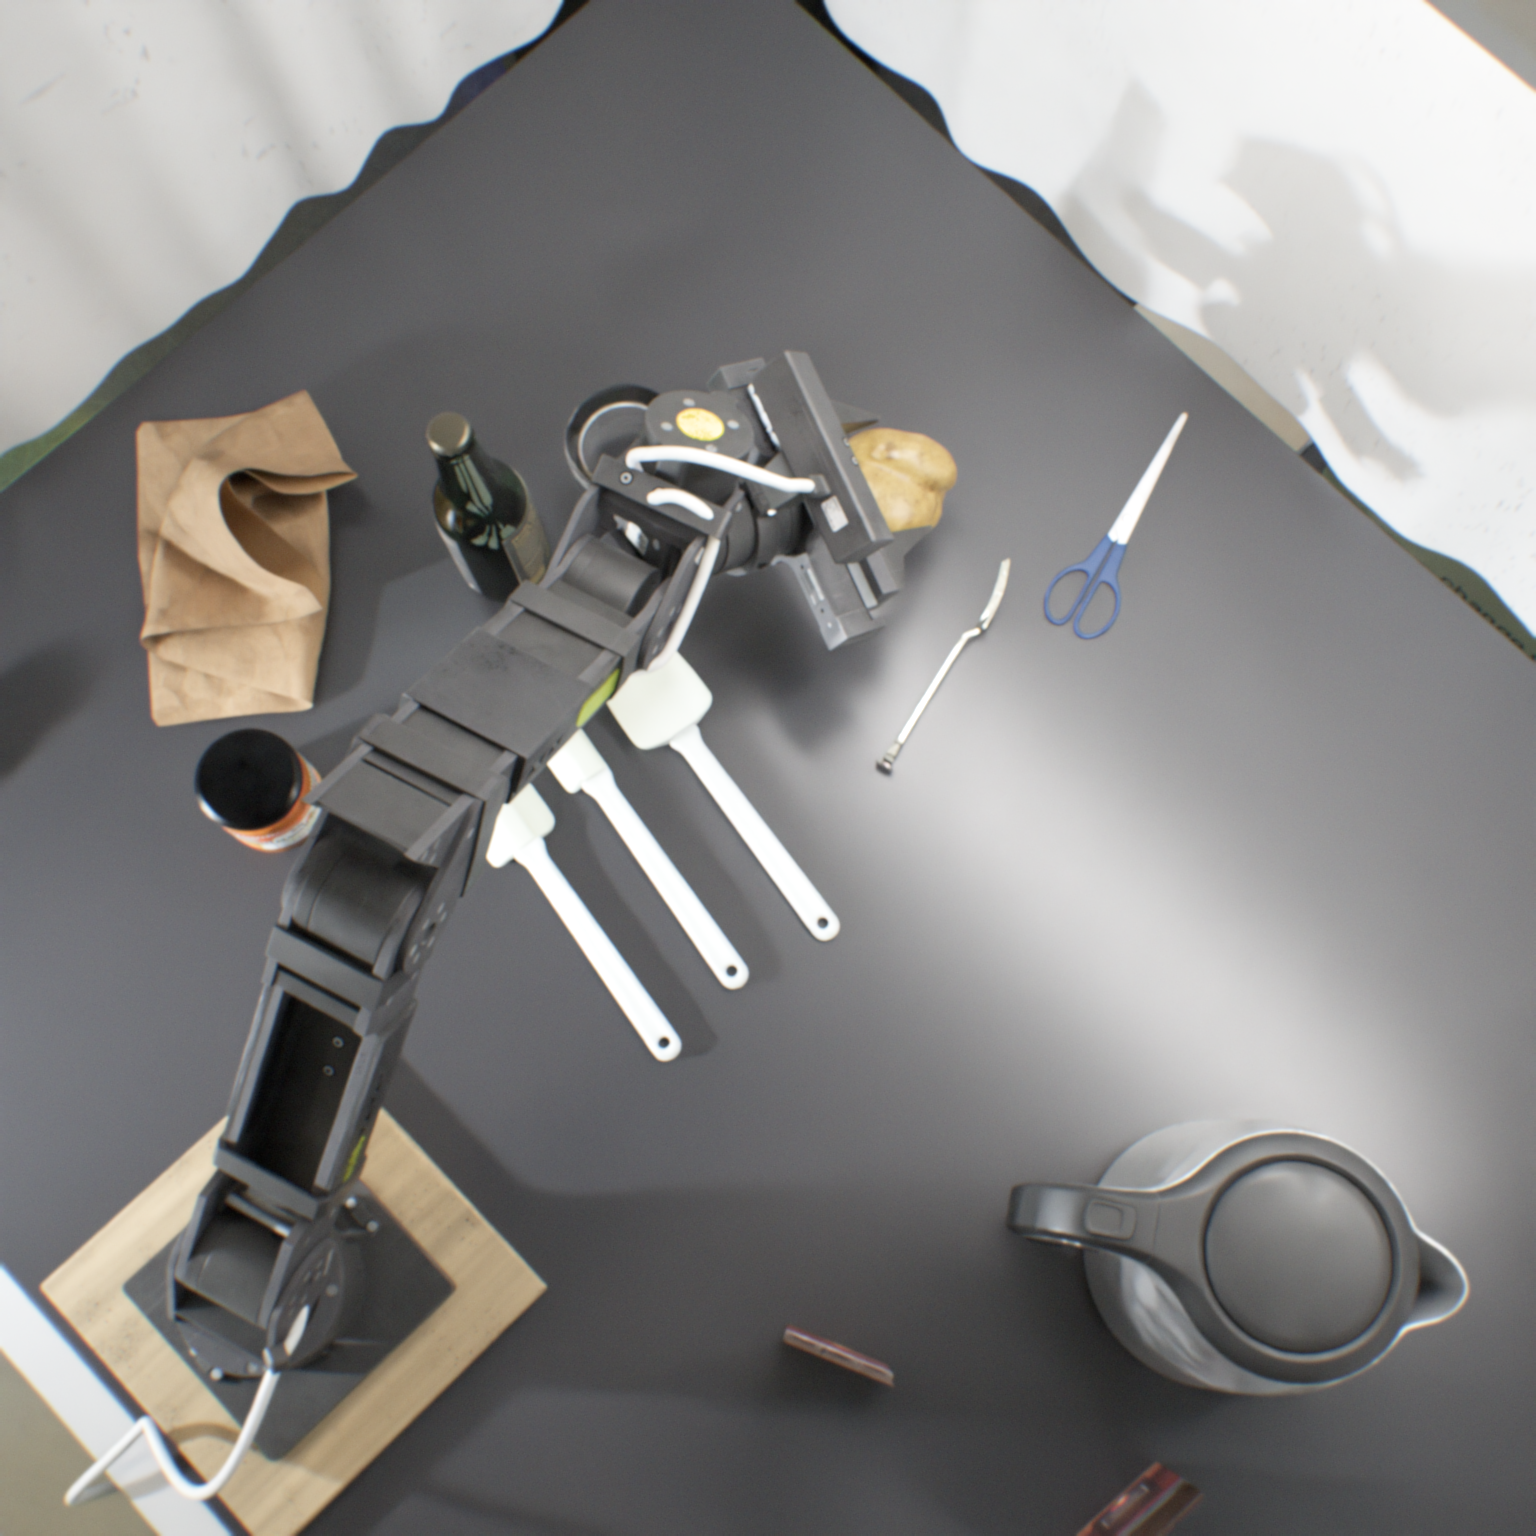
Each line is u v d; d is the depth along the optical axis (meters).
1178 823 1.317
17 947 1.302
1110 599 1.356
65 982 1.296
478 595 1.359
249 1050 1.030
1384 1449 1.221
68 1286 1.237
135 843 1.318
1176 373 1.397
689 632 1.352
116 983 1.296
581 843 1.316
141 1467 1.226
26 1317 1.248
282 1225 1.078
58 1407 1.235
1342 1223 1.011
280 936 0.966
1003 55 1.307
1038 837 1.316
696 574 1.132
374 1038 0.999
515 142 1.443
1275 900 1.304
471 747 0.978
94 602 1.359
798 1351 1.237
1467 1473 1.218
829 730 1.335
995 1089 1.275
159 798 1.326
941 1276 1.247
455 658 1.020
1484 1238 1.251
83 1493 1.241
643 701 1.326
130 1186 1.264
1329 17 1.055
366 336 1.407
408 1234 1.231
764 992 1.291
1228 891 1.306
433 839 0.919
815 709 1.338
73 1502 1.218
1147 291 1.390
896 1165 1.264
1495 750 1.328
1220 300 1.351
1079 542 1.366
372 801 0.927
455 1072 1.280
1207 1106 1.272
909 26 1.397
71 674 1.347
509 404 1.394
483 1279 1.236
